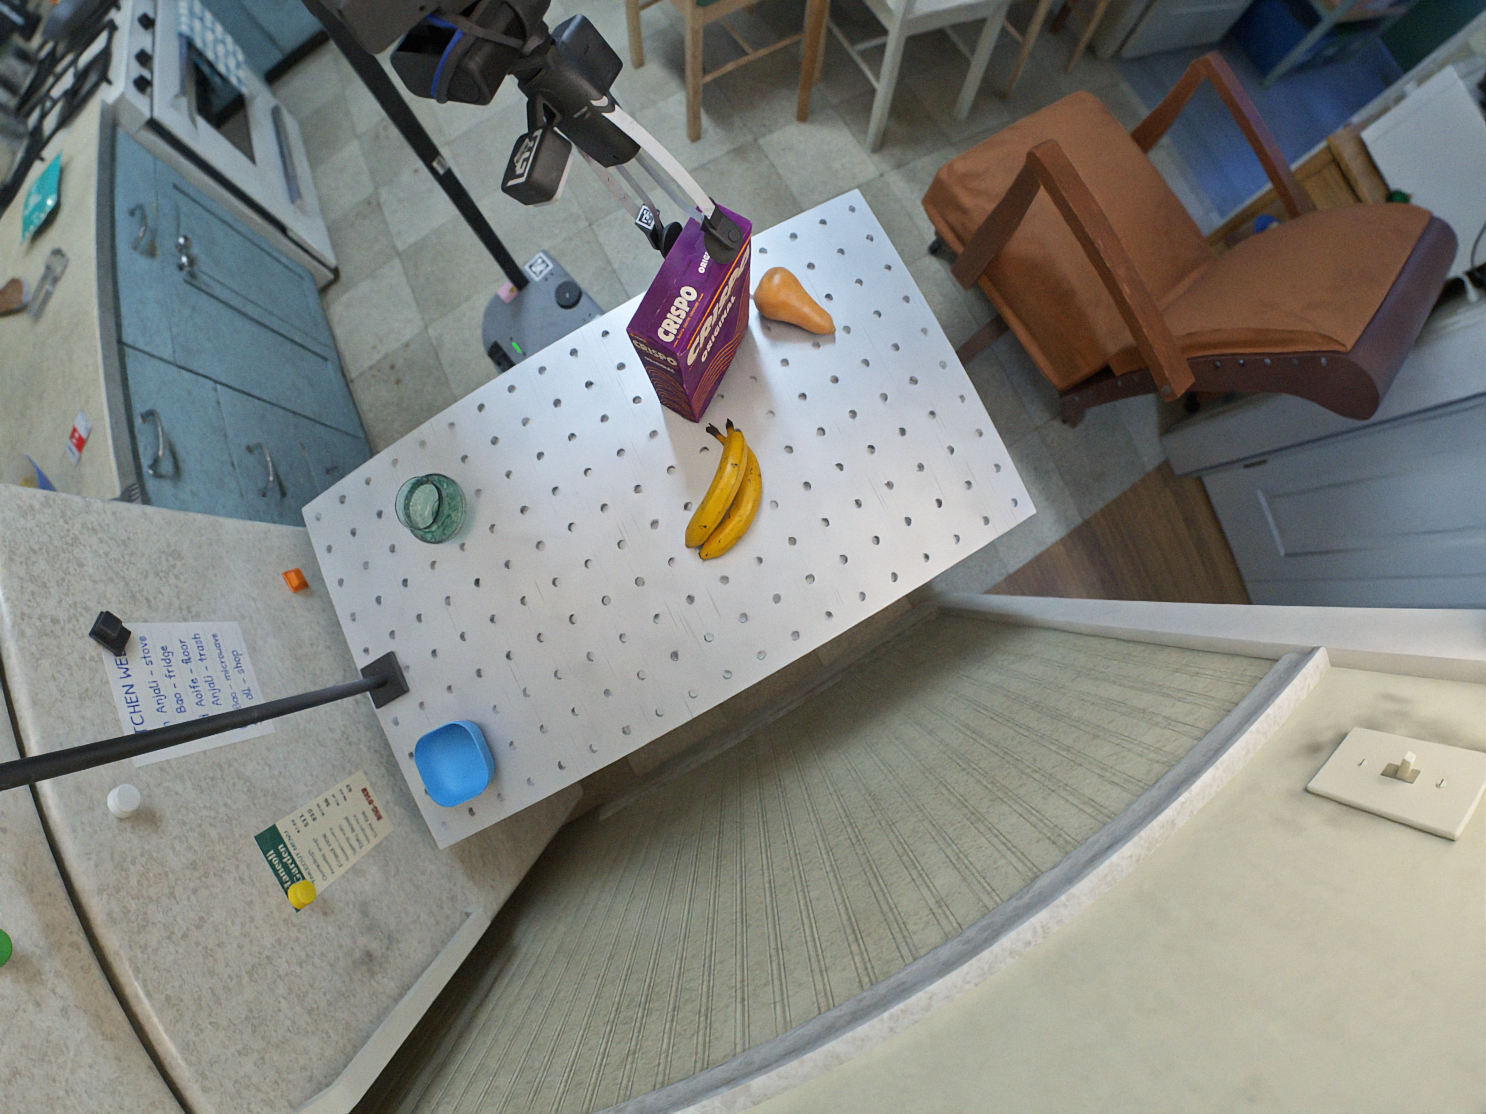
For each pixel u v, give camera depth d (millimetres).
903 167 1513
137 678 393
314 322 1321
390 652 668
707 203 427
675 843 870
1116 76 1551
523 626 679
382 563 685
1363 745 242
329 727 639
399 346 1480
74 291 557
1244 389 628
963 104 1455
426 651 677
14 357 552
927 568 683
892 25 1107
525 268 1325
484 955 787
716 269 490
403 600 682
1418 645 250
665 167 387
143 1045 243
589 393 700
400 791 711
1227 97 719
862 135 1521
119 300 630
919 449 693
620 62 348
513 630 679
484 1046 520
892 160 1515
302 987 404
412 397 1469
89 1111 161
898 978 351
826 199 1505
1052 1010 261
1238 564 1407
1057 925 316
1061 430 1456
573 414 698
